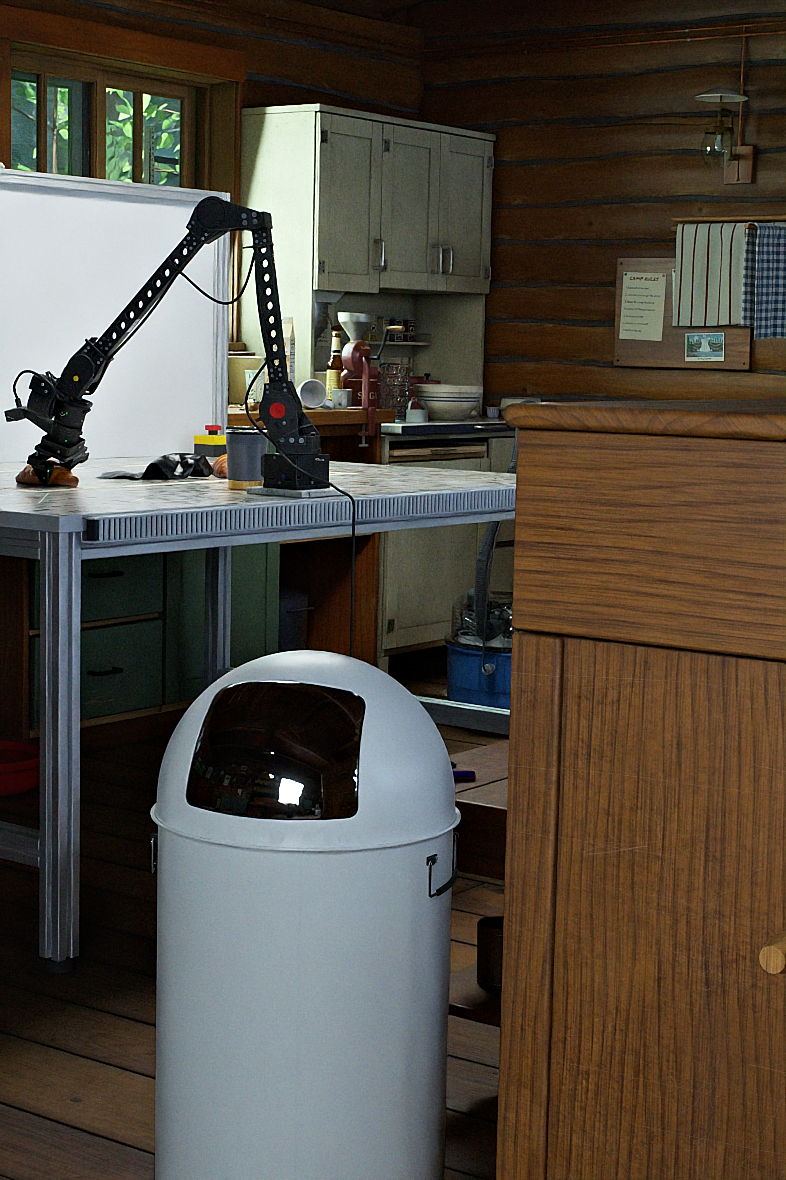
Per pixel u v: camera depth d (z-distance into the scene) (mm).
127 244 4991
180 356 5174
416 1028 2263
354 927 2197
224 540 3685
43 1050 3081
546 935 1520
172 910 2264
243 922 2195
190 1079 2255
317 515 3825
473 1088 2965
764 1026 1426
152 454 5126
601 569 1465
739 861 1427
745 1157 1444
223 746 2210
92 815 4608
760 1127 1435
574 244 6889
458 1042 3158
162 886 2290
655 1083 1482
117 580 5243
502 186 7025
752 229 5924
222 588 5292
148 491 3935
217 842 2189
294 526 3773
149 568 5338
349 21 6819
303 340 6322
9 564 5022
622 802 1478
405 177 6612
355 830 2182
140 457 5067
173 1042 2277
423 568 6376
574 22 6811
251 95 6442
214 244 5230
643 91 6677
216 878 2205
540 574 1496
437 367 7198
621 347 6787
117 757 5253
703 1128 1462
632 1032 1490
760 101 6442
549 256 6938
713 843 1438
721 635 1413
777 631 1388
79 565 3406
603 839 1490
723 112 6528
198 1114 2251
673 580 1432
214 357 5262
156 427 5129
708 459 1408
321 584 6311
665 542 1433
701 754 1437
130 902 3902
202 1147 2251
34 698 5042
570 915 1513
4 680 5067
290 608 6053
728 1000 1441
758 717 1409
